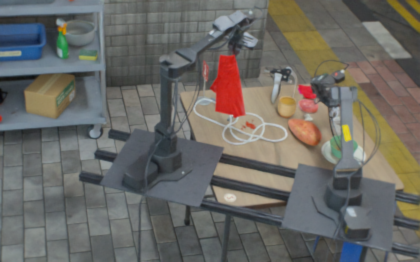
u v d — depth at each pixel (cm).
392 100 463.9
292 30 541.1
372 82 482.4
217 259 331.7
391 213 247.8
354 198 241.4
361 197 245.0
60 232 339.4
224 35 246.8
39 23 391.1
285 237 347.6
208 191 373.0
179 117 430.3
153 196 246.7
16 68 363.9
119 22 428.3
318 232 237.0
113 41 434.8
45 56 380.8
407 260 340.3
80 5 351.7
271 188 255.8
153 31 437.4
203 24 442.5
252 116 300.2
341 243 346.7
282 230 351.8
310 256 338.1
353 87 245.4
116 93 448.0
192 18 438.4
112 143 402.9
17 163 381.4
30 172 376.0
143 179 246.2
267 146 282.7
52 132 407.9
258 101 310.6
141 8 426.2
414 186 388.7
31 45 388.9
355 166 242.1
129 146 270.1
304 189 255.6
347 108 243.3
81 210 353.6
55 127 412.3
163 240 339.8
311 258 337.0
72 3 358.1
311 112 304.5
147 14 429.5
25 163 382.2
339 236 236.0
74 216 349.5
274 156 277.3
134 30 433.8
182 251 334.5
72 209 353.7
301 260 335.2
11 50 368.5
